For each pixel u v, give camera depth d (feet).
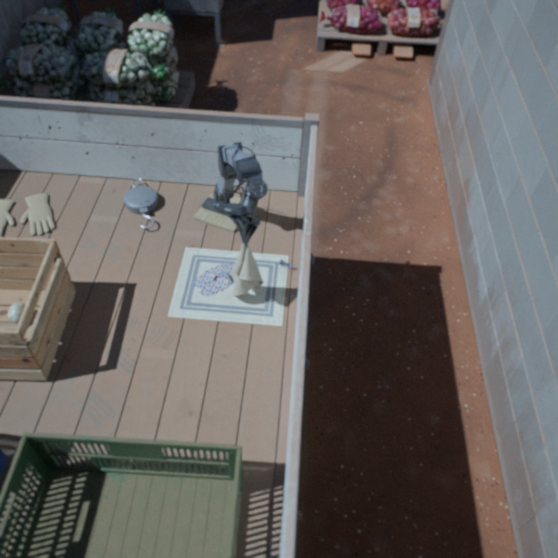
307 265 5.558
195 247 7.434
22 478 4.749
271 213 7.905
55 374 6.113
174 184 8.292
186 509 5.129
